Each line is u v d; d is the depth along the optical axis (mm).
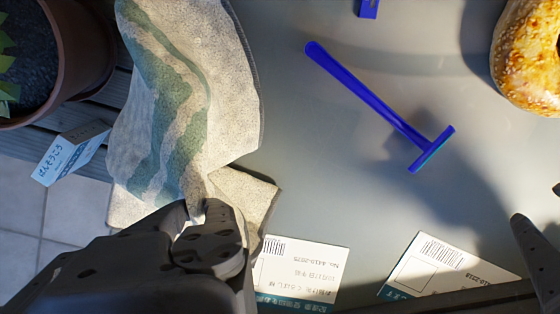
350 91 256
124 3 227
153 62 201
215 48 243
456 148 270
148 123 210
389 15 241
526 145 269
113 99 568
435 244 293
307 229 290
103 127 564
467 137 267
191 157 179
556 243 295
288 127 264
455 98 258
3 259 1136
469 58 250
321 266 299
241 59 243
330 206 284
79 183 1061
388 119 259
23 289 102
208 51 243
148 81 201
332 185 278
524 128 266
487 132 266
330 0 238
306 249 294
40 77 416
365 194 281
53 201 1078
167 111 191
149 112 208
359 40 246
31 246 1123
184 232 112
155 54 204
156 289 85
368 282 305
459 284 304
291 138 267
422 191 280
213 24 237
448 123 264
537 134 267
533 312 270
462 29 244
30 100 425
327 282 303
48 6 372
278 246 293
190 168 178
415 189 280
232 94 248
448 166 274
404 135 258
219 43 241
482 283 304
